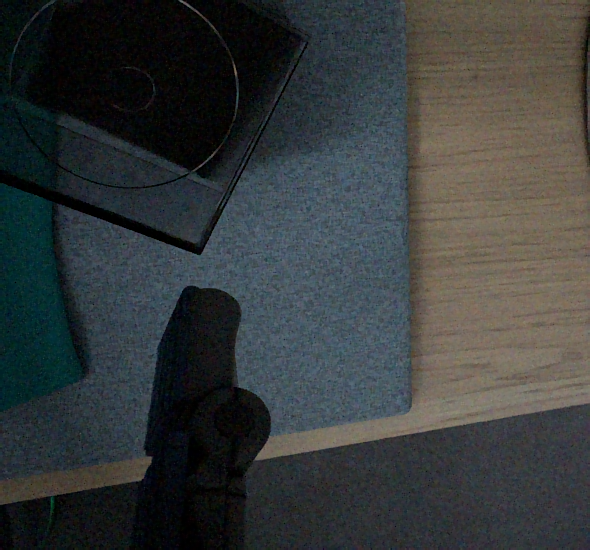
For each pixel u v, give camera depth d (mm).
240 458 122
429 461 1385
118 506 1222
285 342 306
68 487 307
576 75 327
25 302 267
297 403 315
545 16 315
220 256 288
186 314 139
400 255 311
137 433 298
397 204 305
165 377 134
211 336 137
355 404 324
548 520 1513
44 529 983
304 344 309
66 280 273
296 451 335
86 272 275
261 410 130
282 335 305
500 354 354
